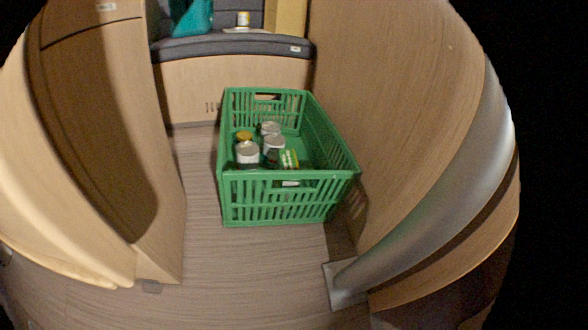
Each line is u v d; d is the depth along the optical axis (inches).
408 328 12.63
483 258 3.30
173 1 18.25
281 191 18.04
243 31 25.42
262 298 17.70
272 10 26.02
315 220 23.11
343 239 22.04
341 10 15.09
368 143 18.16
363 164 19.56
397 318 14.13
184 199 23.80
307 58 26.58
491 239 2.89
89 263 3.38
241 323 15.87
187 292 17.68
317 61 26.53
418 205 8.31
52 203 2.30
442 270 7.23
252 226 23.21
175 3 18.67
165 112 33.00
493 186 2.49
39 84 2.32
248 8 32.43
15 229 3.66
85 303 14.13
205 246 21.31
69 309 12.62
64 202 2.70
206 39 23.37
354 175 16.73
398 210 13.92
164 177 16.46
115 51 6.39
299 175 16.40
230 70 28.40
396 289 12.11
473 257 4.37
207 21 24.04
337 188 18.39
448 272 6.54
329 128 22.95
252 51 25.64
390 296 12.69
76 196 3.15
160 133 15.29
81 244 3.12
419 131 10.48
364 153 19.15
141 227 11.10
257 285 18.63
